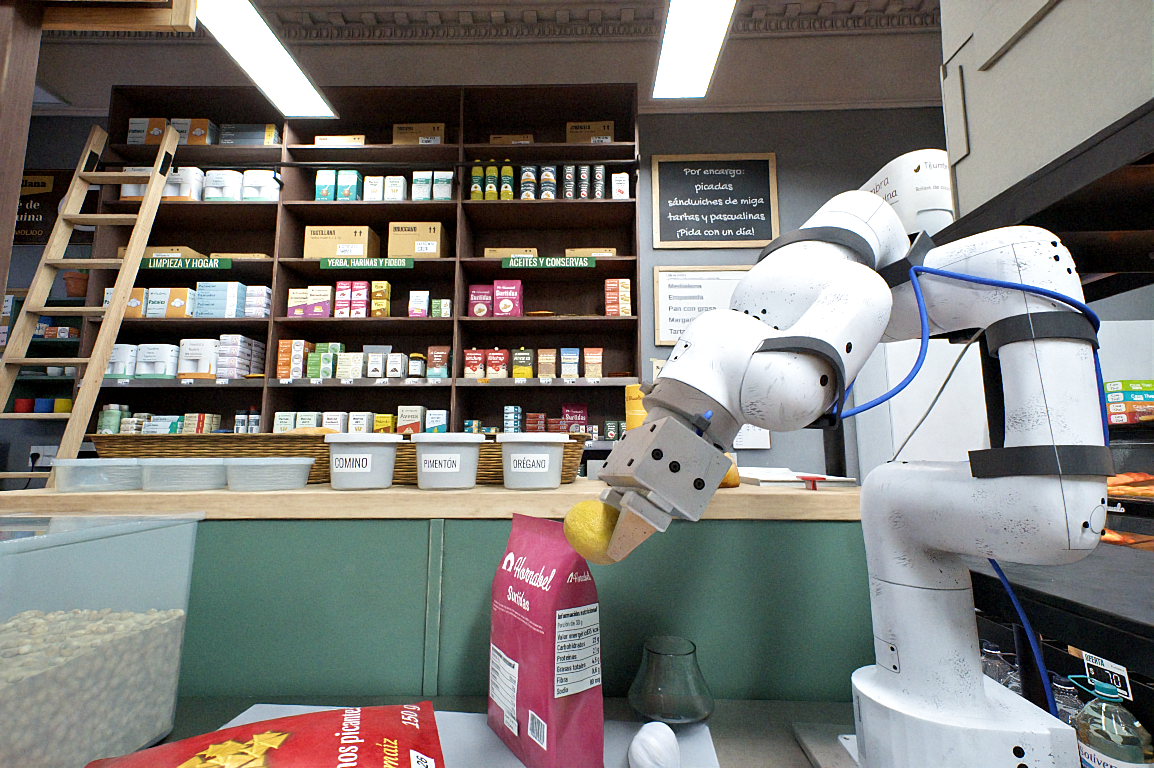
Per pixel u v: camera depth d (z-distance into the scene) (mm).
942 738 423
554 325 2943
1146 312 3110
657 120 3354
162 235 3305
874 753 461
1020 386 397
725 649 660
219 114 3268
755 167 3285
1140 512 1962
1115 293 839
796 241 460
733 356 379
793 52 3396
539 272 3056
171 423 2799
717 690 653
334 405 3130
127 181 2834
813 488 744
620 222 3160
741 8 3341
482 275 3109
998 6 652
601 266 2958
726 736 560
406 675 664
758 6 3319
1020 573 631
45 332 3054
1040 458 382
